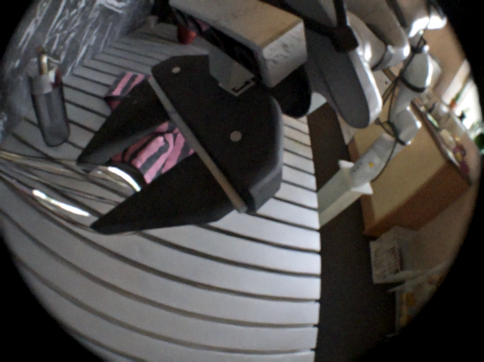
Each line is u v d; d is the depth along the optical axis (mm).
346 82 109
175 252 271
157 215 107
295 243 340
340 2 81
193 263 269
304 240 349
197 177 113
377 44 160
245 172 108
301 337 224
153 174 325
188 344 194
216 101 133
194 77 148
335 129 2323
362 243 1371
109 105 402
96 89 418
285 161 466
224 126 122
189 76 149
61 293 170
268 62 82
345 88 112
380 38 164
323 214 869
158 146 331
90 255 219
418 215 1199
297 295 275
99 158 148
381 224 1315
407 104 542
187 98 138
